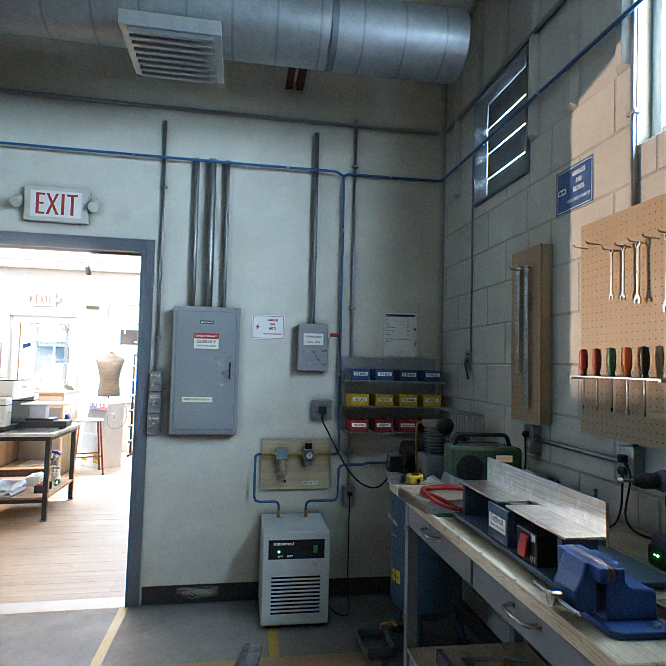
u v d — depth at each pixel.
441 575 2.722
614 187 1.998
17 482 5.134
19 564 3.881
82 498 5.723
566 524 1.382
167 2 2.366
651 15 1.929
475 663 2.234
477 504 1.849
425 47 2.565
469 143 3.308
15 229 3.255
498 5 2.995
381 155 3.634
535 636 1.353
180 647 2.795
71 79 3.347
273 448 3.412
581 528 1.351
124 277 8.739
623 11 1.966
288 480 3.417
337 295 3.541
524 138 2.780
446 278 3.600
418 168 3.671
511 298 2.722
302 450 3.424
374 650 2.729
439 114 3.713
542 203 2.471
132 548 3.260
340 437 3.499
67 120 3.331
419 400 3.450
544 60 2.508
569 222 2.262
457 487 2.084
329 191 3.566
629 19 1.955
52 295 8.515
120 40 2.461
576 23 2.262
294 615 3.009
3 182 3.258
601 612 1.127
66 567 3.834
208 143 3.458
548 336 2.353
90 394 8.574
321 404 3.447
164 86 3.432
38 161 3.294
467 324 3.238
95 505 5.458
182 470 3.336
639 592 1.122
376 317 3.575
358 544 3.484
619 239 1.869
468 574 1.742
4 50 3.296
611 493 1.962
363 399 3.315
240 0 2.409
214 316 3.302
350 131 3.608
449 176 3.612
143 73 2.644
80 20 2.368
